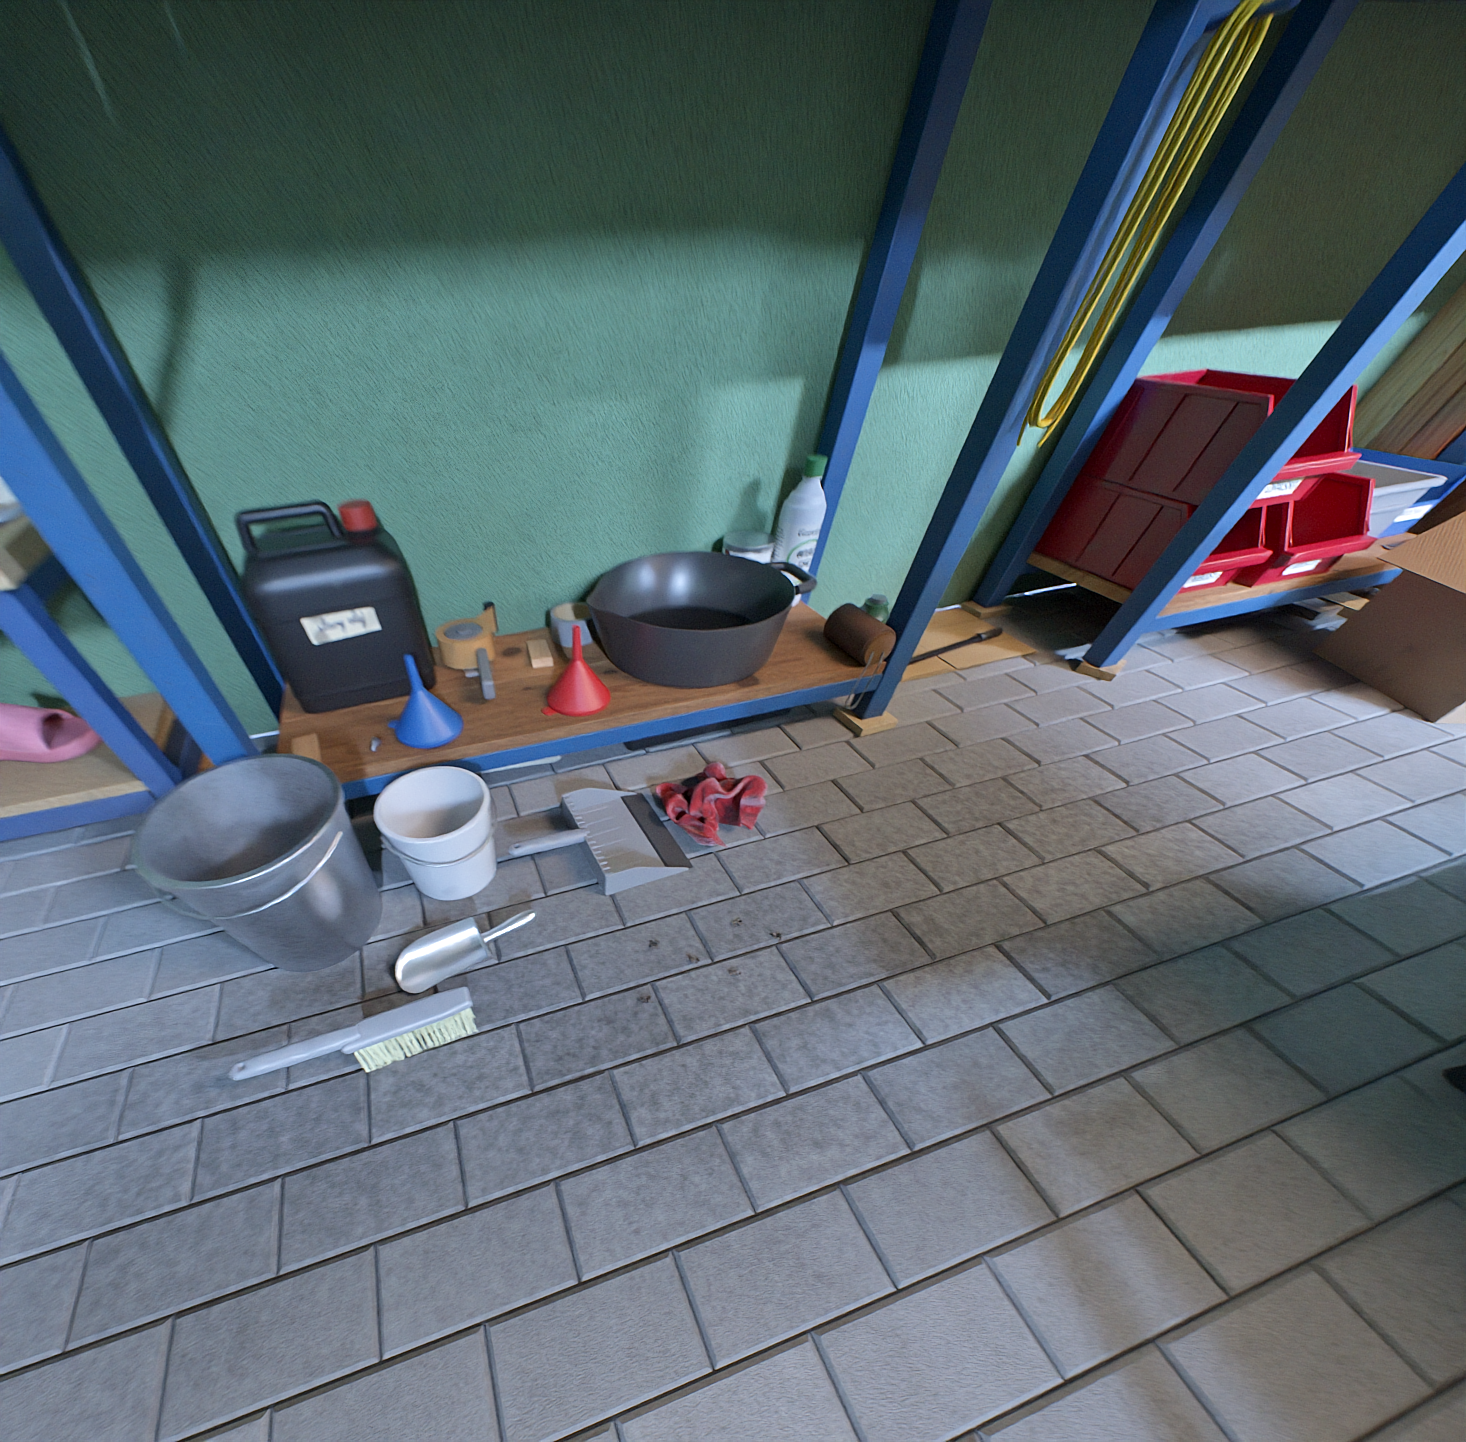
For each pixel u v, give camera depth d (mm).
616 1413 447
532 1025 672
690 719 912
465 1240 527
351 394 765
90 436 724
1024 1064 623
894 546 1200
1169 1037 638
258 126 584
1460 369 1136
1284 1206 520
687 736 1042
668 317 799
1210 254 938
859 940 735
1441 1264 488
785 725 1068
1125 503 1068
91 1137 603
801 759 998
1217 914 742
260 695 1052
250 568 730
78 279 602
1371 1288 479
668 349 827
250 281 663
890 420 996
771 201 738
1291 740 989
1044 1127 574
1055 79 726
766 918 765
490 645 971
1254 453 854
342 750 830
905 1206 531
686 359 843
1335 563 1096
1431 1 773
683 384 866
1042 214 831
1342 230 969
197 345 690
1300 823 847
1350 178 911
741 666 883
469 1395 455
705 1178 554
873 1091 609
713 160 695
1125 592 1093
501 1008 688
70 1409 458
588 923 771
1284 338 1091
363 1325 487
